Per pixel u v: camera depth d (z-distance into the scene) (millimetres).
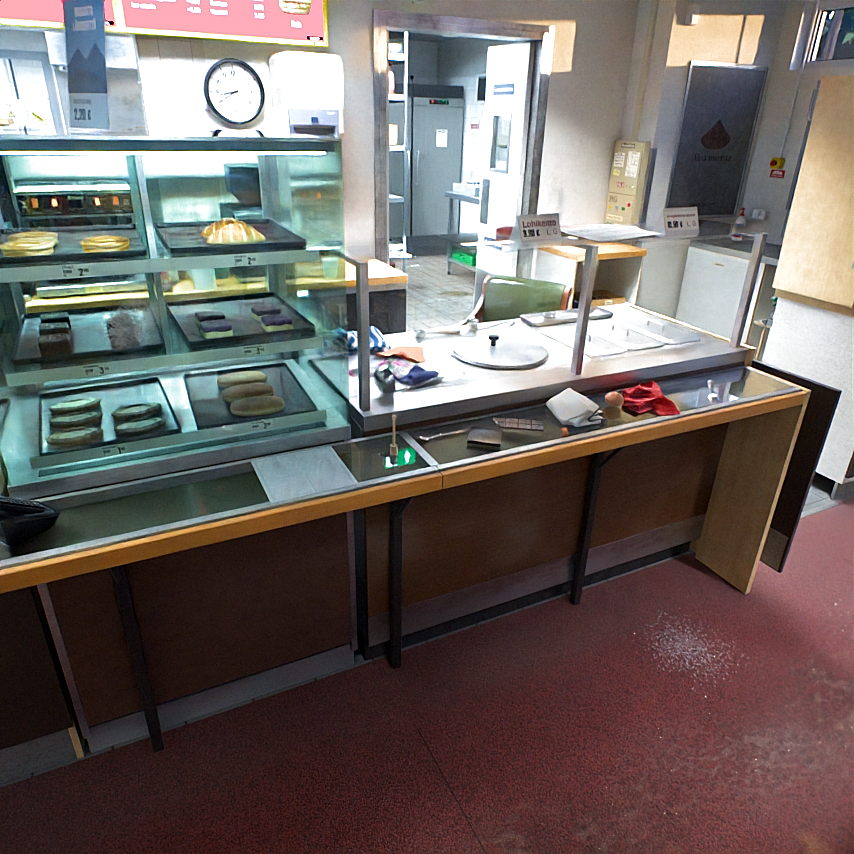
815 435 2221
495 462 1644
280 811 1681
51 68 6571
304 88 3200
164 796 1711
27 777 1750
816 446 2225
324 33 3265
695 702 2029
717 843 1633
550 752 1857
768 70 4304
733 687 2087
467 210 8187
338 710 1971
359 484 1518
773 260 4030
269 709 1968
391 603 2015
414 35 7472
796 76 4179
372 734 1897
